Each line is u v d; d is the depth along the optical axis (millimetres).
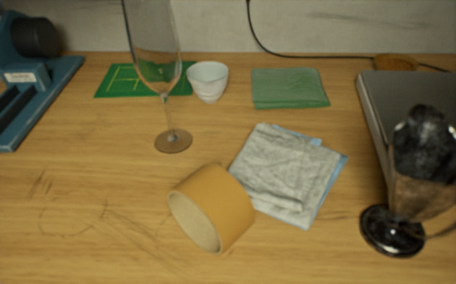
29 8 718
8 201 424
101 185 440
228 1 676
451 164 308
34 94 581
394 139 322
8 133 503
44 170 465
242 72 660
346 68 659
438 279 330
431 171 333
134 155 483
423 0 646
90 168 466
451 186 247
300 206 367
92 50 774
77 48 774
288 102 565
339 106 561
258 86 608
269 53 719
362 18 677
